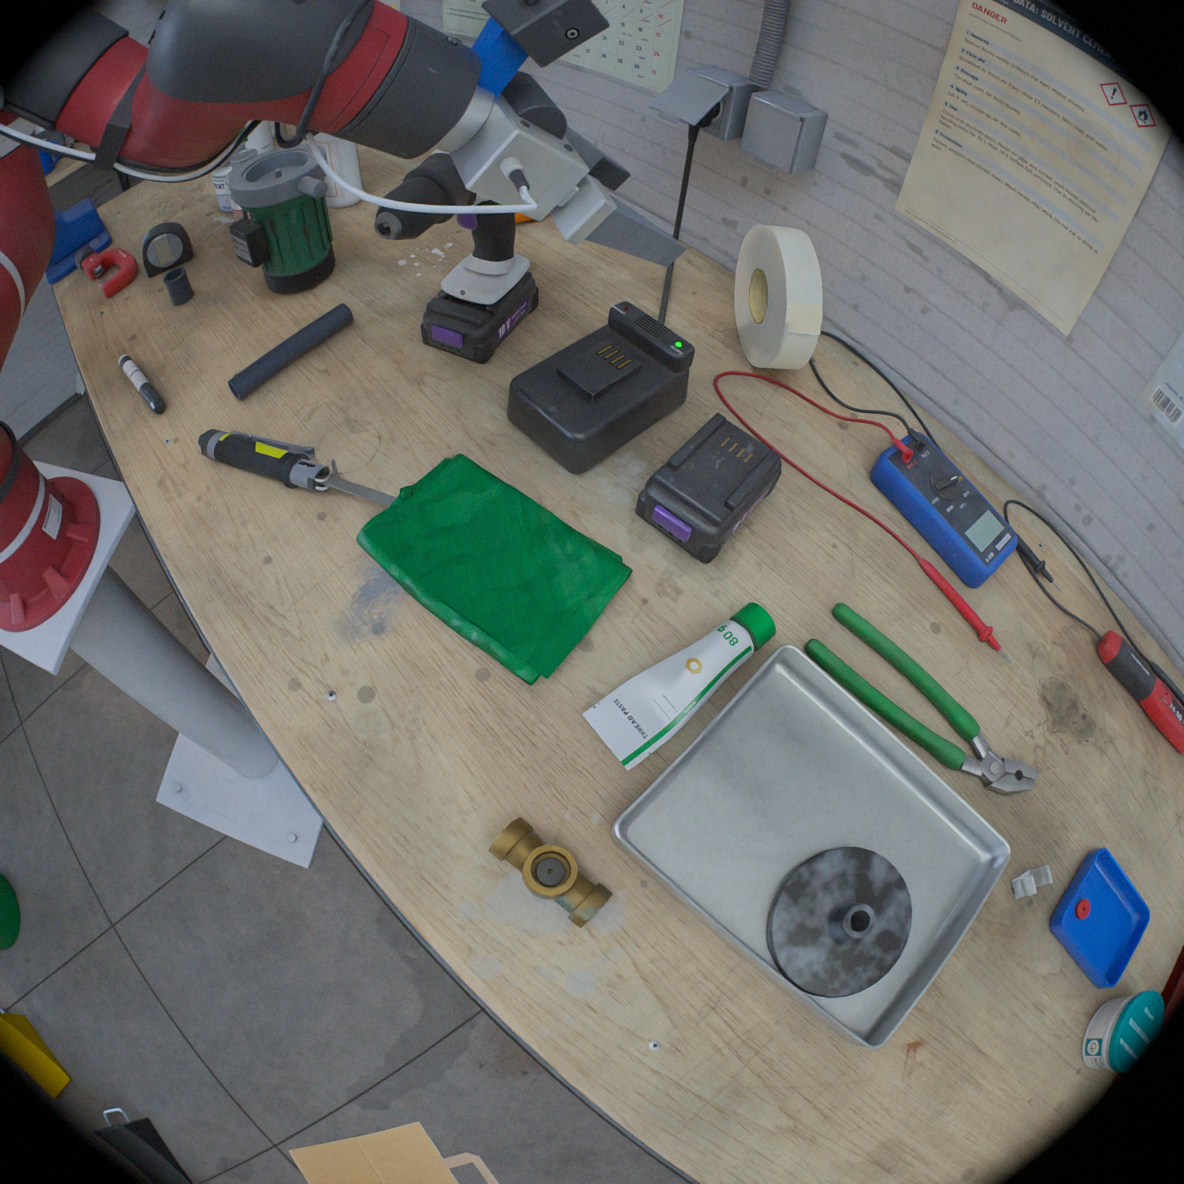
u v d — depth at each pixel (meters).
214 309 0.701
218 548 0.539
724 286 0.743
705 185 0.706
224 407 0.620
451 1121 0.967
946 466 0.581
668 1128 0.335
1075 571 0.573
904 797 0.457
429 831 0.439
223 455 0.562
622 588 0.539
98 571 0.614
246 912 1.152
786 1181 0.305
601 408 0.567
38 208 0.422
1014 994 0.370
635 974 0.396
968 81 0.381
